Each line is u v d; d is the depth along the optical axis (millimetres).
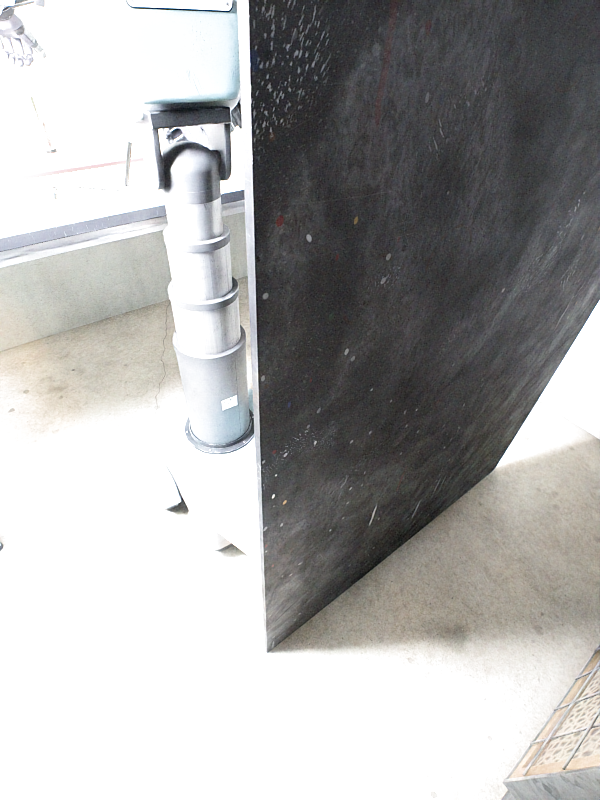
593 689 741
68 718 829
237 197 904
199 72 568
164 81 552
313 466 511
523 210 458
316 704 872
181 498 1220
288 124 233
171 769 781
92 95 1364
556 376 1518
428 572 1095
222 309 817
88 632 948
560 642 981
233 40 567
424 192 338
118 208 788
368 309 387
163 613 988
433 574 1091
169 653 927
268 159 238
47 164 978
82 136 1188
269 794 763
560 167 452
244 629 973
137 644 936
